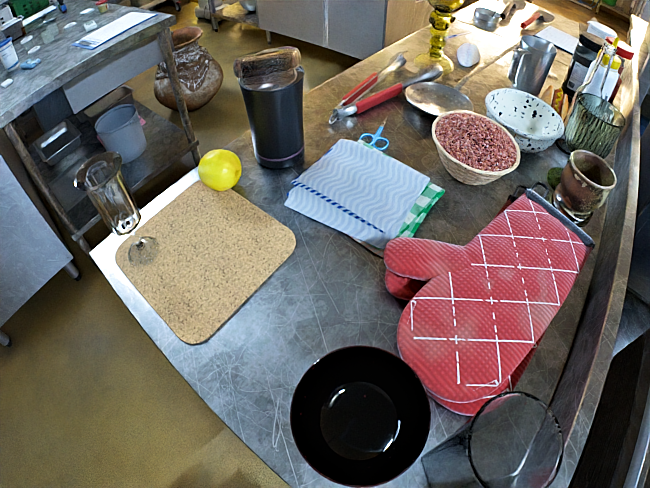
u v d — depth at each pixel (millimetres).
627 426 455
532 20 1050
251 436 335
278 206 521
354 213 496
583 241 431
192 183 552
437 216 512
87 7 1505
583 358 326
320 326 411
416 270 407
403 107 682
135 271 448
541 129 634
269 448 328
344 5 2127
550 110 607
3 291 1091
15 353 1210
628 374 541
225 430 1117
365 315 420
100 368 1217
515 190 533
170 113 2255
